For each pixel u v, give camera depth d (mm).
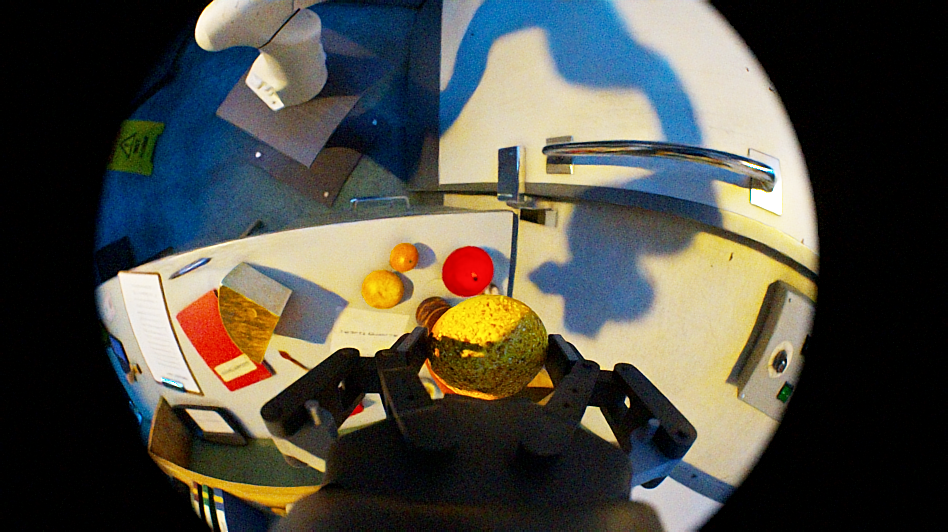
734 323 148
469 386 112
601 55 208
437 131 735
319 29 178
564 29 235
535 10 256
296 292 330
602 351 409
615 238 365
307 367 367
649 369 302
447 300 491
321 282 350
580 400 54
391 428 51
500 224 505
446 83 629
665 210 211
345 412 74
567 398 57
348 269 369
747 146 67
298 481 251
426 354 135
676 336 256
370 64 395
